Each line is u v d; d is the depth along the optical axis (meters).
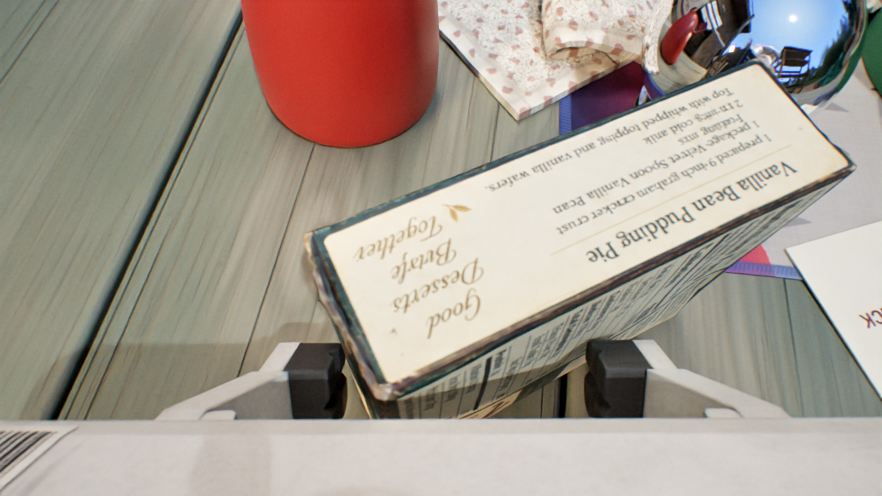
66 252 0.195
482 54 0.243
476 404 0.130
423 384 0.094
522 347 0.105
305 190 0.212
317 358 0.121
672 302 0.163
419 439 0.076
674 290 0.143
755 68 0.125
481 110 0.234
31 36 0.241
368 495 0.066
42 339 0.180
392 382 0.093
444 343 0.096
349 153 0.221
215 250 0.198
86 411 0.171
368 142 0.216
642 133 0.115
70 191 0.206
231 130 0.223
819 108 0.176
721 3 0.165
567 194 0.109
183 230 0.201
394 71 0.191
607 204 0.108
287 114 0.209
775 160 0.115
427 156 0.222
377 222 0.104
